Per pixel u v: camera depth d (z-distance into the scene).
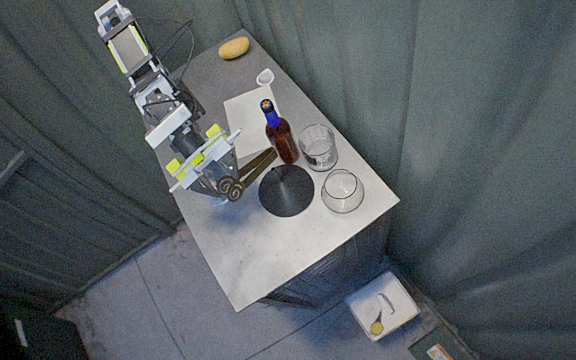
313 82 0.983
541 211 0.392
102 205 1.361
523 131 0.374
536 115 0.332
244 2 1.120
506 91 0.372
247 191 0.846
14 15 0.585
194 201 0.847
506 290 0.631
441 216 0.795
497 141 0.444
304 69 1.061
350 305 1.296
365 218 0.780
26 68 0.739
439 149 0.567
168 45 1.078
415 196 0.808
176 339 1.546
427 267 1.112
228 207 0.829
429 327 1.482
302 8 0.709
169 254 1.817
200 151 0.639
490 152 0.474
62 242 1.303
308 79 1.094
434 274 1.085
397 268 1.603
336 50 0.756
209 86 1.041
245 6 1.136
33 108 0.826
